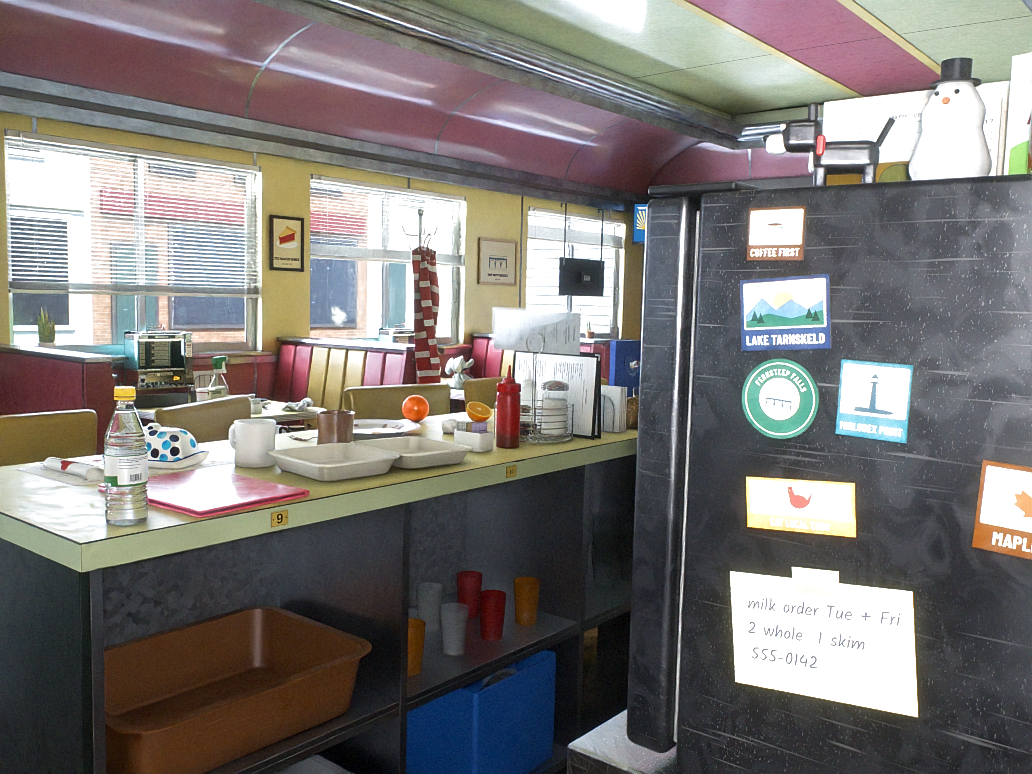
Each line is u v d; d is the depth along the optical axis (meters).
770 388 0.709
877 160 0.731
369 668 1.967
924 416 0.642
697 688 0.768
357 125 5.783
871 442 0.666
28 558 1.472
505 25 5.349
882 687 0.670
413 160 6.179
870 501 0.669
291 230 5.499
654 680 0.795
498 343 2.519
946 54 5.787
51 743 1.458
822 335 0.682
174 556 1.934
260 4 4.498
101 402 3.560
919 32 5.339
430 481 1.909
